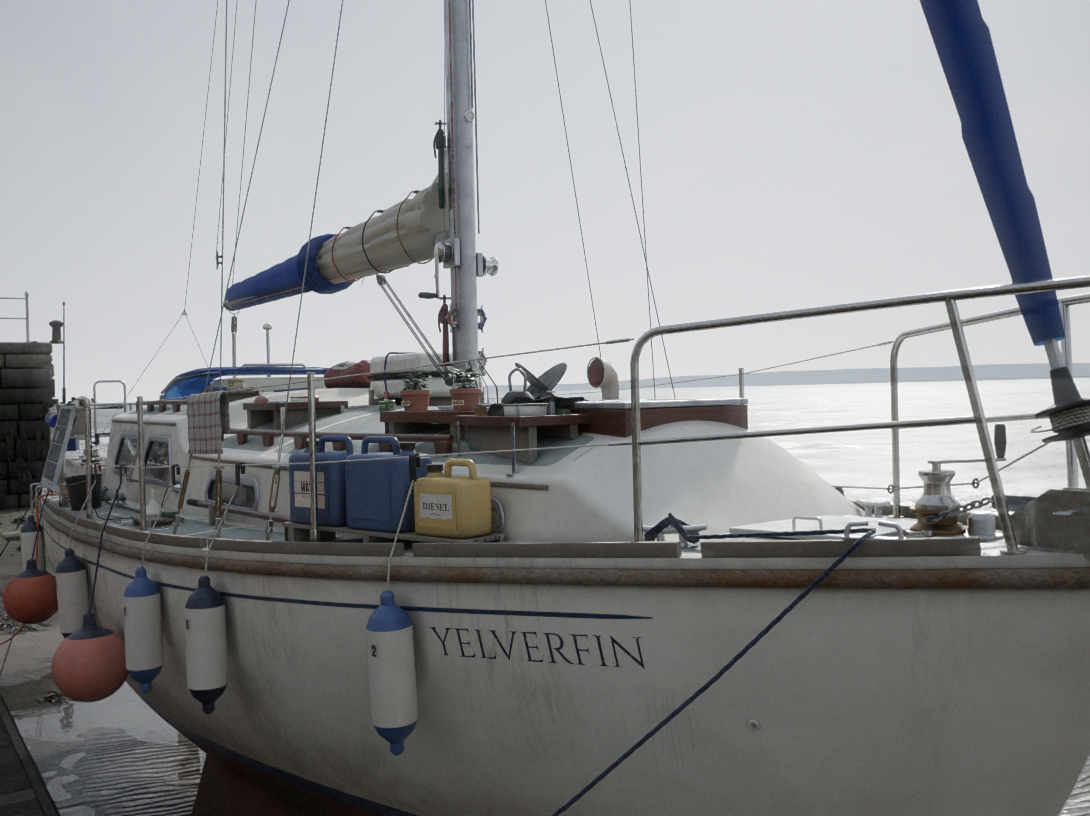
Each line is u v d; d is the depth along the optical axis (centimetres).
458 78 474.5
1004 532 239.7
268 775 437.3
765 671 267.8
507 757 323.4
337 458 363.4
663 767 292.5
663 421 346.6
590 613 290.1
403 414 410.6
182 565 407.7
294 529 376.7
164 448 592.5
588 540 312.1
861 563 252.0
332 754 379.9
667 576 274.2
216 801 586.9
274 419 514.5
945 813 256.5
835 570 253.8
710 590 270.9
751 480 338.7
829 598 256.3
